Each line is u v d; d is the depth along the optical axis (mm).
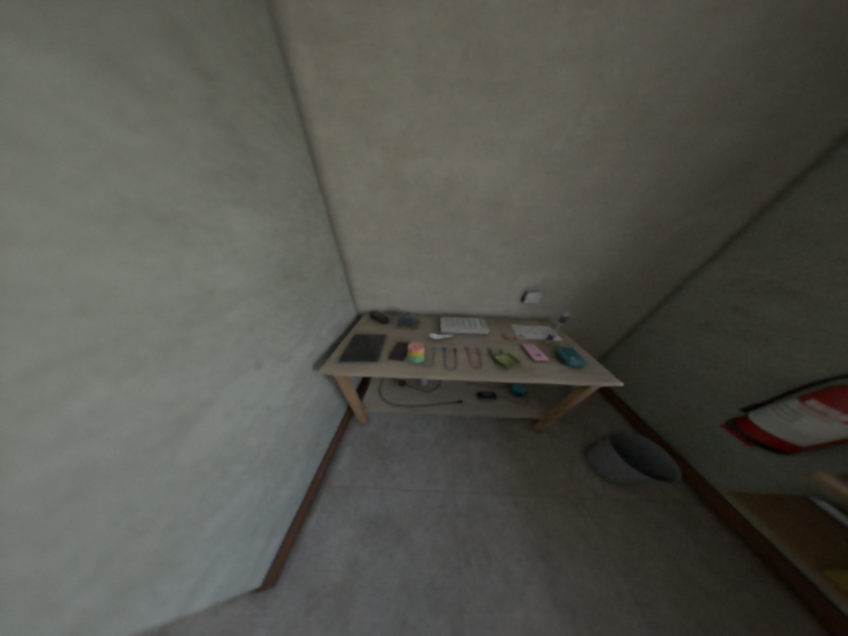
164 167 341
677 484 964
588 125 653
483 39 545
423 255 986
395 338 987
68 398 264
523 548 759
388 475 964
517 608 640
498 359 850
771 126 641
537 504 880
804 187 715
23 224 228
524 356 882
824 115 621
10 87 217
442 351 898
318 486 905
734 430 734
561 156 709
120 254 300
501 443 1120
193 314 397
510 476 974
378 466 998
